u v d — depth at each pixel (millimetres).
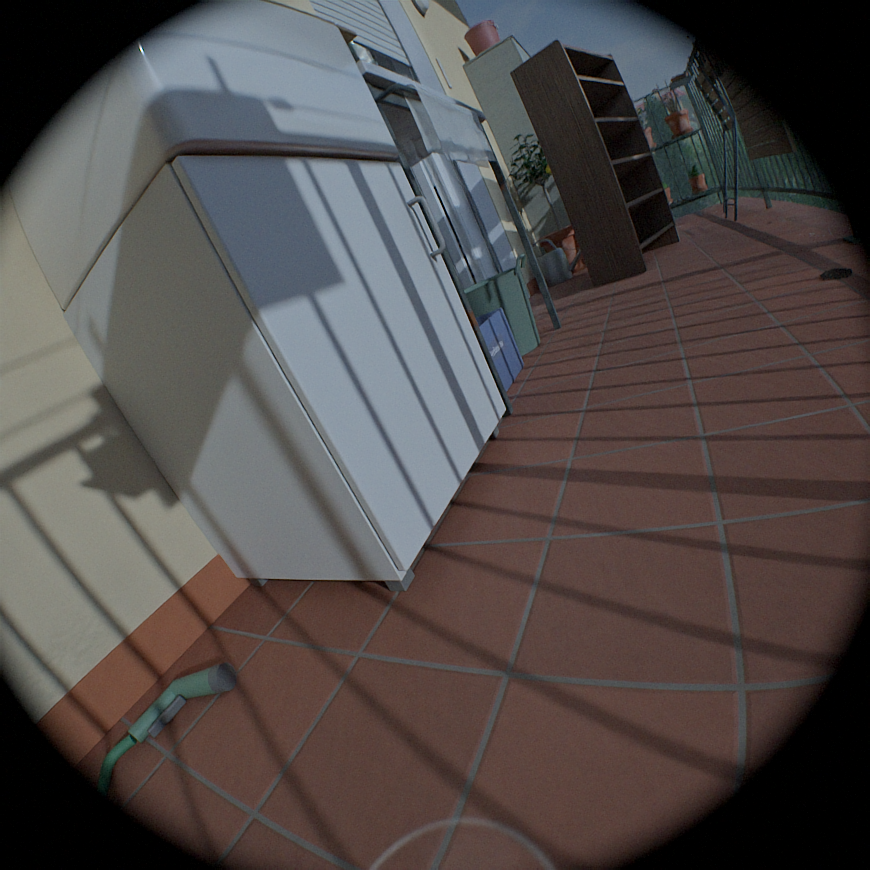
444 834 278
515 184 3127
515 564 527
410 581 587
